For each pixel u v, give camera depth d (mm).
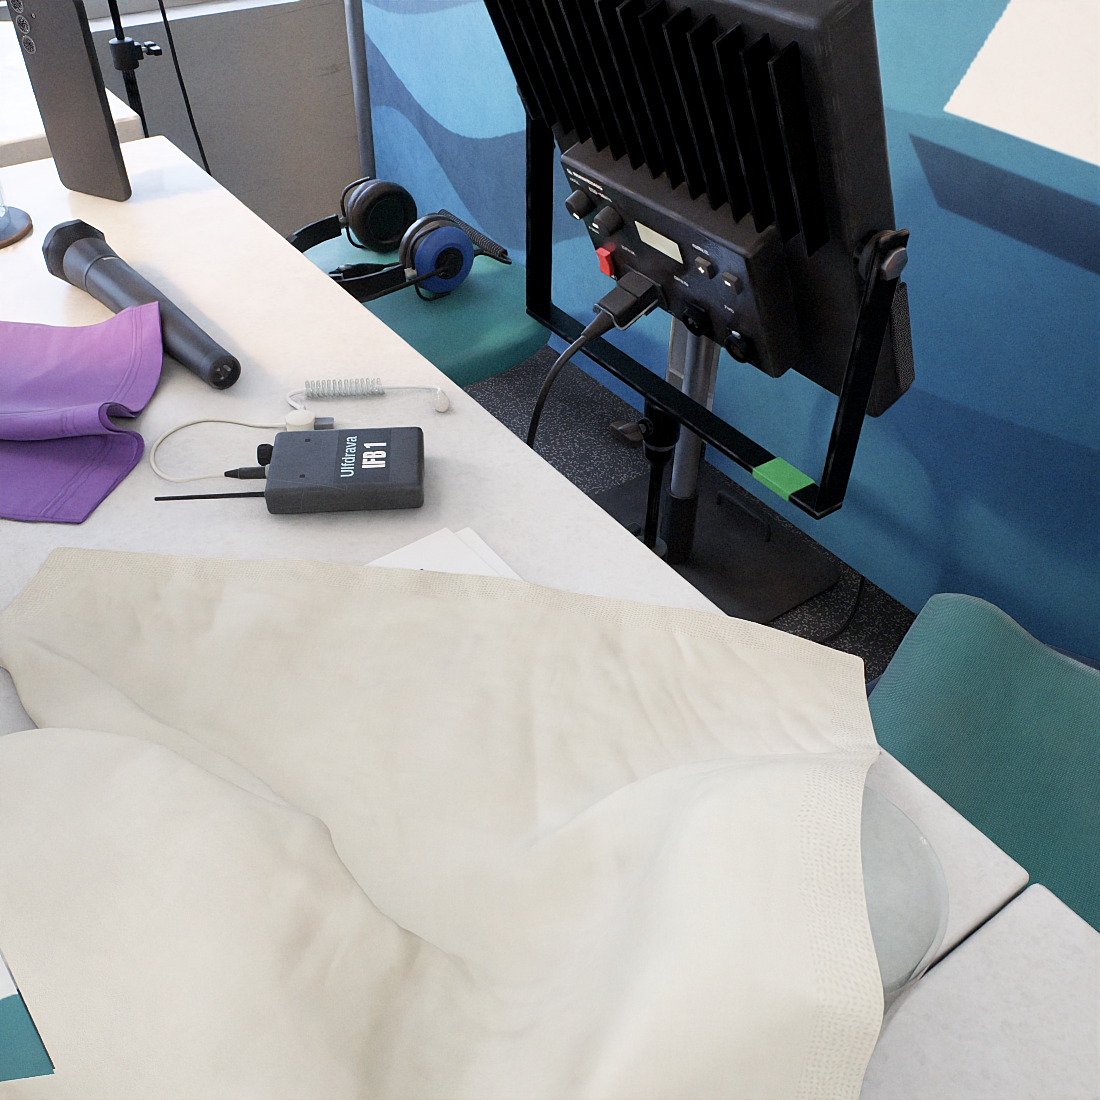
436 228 1129
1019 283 999
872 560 1305
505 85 1586
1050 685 737
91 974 263
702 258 750
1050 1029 359
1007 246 995
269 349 703
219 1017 265
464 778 430
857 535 1311
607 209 811
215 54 2021
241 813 310
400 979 330
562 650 485
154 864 286
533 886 377
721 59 588
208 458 607
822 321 746
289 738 442
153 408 646
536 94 813
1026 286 994
